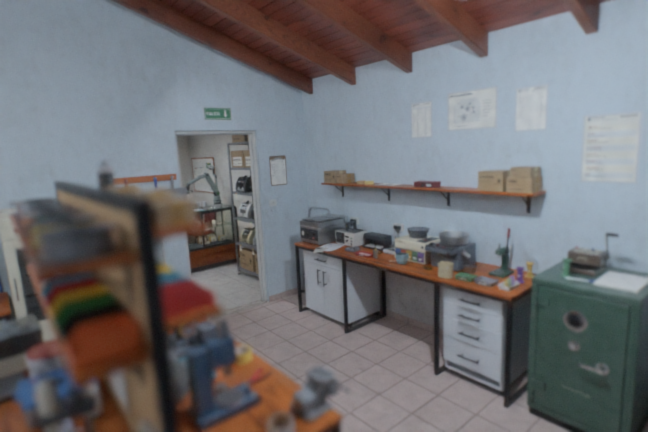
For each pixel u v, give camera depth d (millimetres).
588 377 2345
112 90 3579
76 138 3439
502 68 3026
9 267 2837
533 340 2570
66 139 3393
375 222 4262
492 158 3184
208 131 4224
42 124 3277
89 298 1300
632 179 2510
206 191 7436
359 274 4066
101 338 1032
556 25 2713
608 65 2524
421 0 2567
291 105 4819
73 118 3411
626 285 2272
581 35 2612
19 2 3110
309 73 4566
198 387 1480
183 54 3947
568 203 2811
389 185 3794
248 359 1948
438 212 3642
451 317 3043
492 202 3236
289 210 4949
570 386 2430
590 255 2539
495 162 3170
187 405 1634
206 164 7268
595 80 2588
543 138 2876
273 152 4720
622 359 2200
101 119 3546
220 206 6544
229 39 4012
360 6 3048
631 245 2565
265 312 4569
